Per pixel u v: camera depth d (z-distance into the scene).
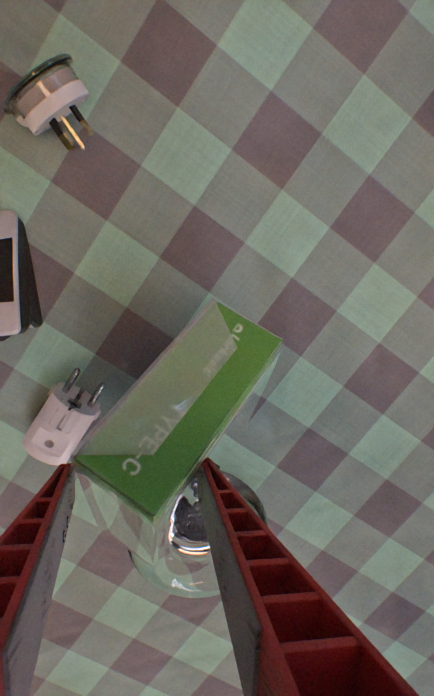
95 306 0.304
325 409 0.337
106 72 0.264
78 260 0.295
